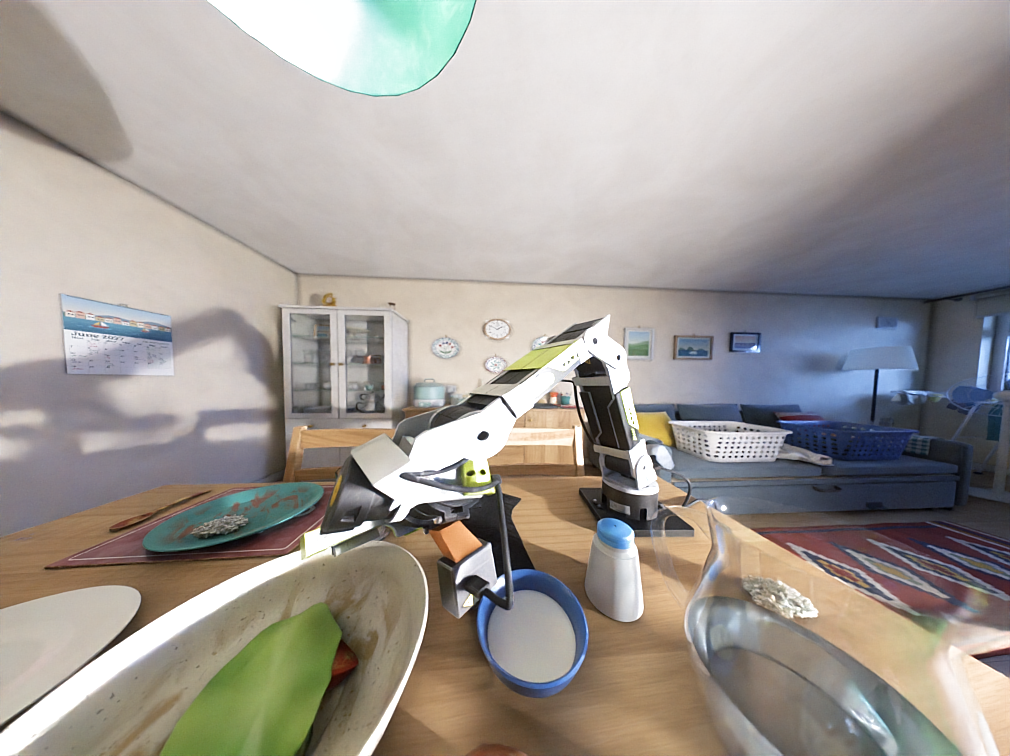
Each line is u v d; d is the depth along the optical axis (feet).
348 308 5.387
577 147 2.846
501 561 0.990
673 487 1.726
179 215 3.952
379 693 0.532
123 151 2.951
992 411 5.832
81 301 3.014
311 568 0.796
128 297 3.411
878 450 4.632
